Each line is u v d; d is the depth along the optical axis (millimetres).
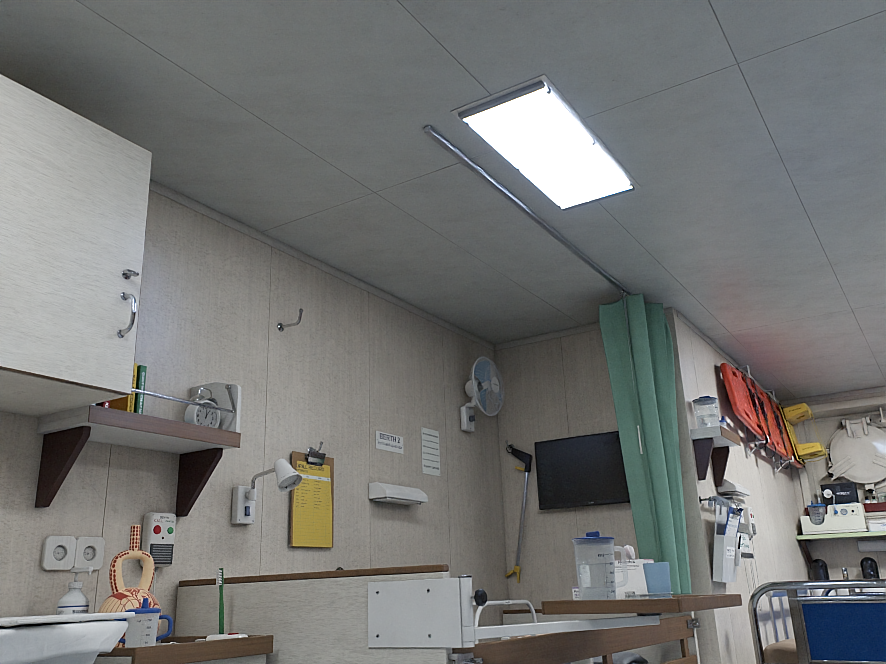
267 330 2903
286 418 2898
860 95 2277
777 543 4944
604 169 2583
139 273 2009
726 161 2597
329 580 2067
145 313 2459
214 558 2500
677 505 3413
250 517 2619
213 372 2644
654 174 2660
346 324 3314
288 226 2934
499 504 4126
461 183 2670
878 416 5867
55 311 1794
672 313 3917
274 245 3019
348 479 3129
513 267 3379
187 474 2421
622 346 3574
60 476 2033
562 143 2423
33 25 1889
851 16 1960
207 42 1960
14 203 1763
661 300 3835
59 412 2061
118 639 1674
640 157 2552
